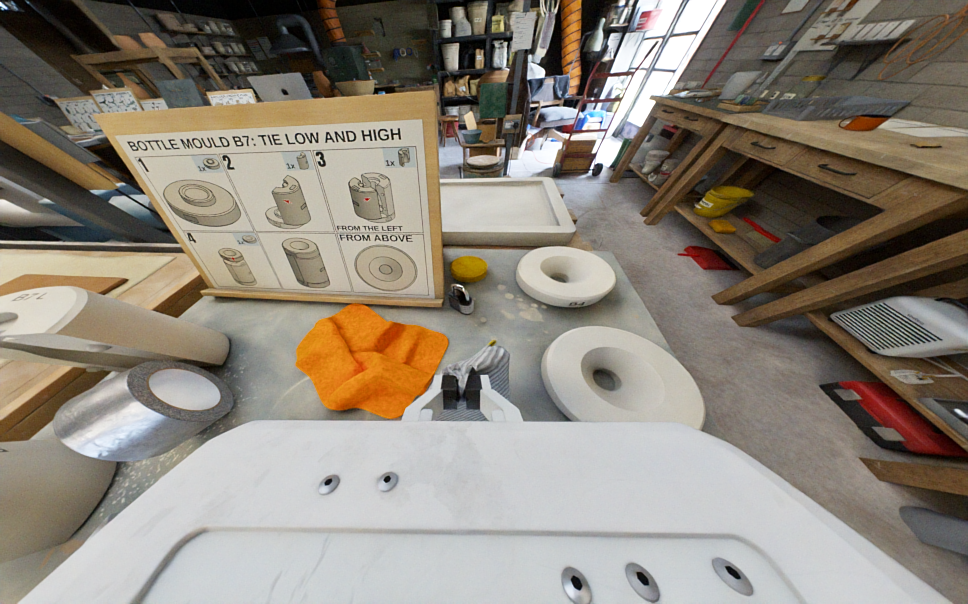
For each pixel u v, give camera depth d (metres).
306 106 0.254
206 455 0.079
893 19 1.001
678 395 0.223
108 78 4.121
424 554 0.055
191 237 0.366
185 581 0.051
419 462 0.076
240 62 3.917
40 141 0.418
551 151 3.325
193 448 0.251
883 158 0.721
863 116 0.862
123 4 2.780
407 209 0.299
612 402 0.227
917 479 0.657
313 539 0.058
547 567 0.052
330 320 0.348
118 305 0.244
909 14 0.963
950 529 0.601
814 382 0.932
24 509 0.186
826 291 0.851
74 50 4.129
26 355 0.236
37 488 0.195
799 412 0.861
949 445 0.684
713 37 1.825
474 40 3.819
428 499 0.065
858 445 0.783
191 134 0.284
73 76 4.134
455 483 0.069
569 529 0.058
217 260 0.384
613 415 0.214
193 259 0.390
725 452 0.077
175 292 0.420
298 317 0.378
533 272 0.362
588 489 0.067
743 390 0.926
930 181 0.662
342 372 0.296
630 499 0.064
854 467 0.745
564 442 0.083
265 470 0.074
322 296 0.381
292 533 0.059
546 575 0.051
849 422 0.830
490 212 0.583
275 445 0.083
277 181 0.301
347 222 0.319
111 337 0.223
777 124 1.016
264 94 1.528
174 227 0.360
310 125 0.262
